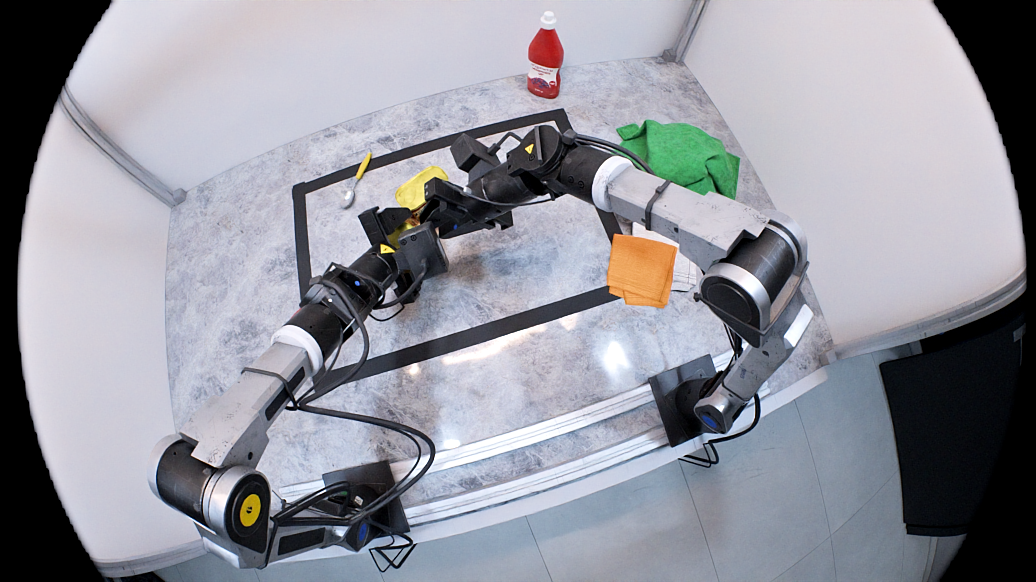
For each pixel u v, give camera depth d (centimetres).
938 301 39.7
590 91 84.5
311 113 74.5
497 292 70.4
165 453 19.7
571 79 85.5
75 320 37.5
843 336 65.4
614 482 61.7
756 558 118.0
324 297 38.7
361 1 54.0
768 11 55.1
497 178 44.9
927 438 106.5
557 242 73.3
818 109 55.3
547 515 124.5
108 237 50.2
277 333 32.9
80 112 33.3
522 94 83.7
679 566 118.5
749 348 33.9
